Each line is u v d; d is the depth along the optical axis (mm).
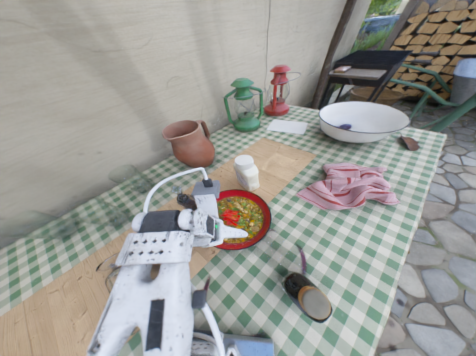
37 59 302
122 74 402
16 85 302
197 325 263
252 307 272
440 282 755
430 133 546
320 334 242
